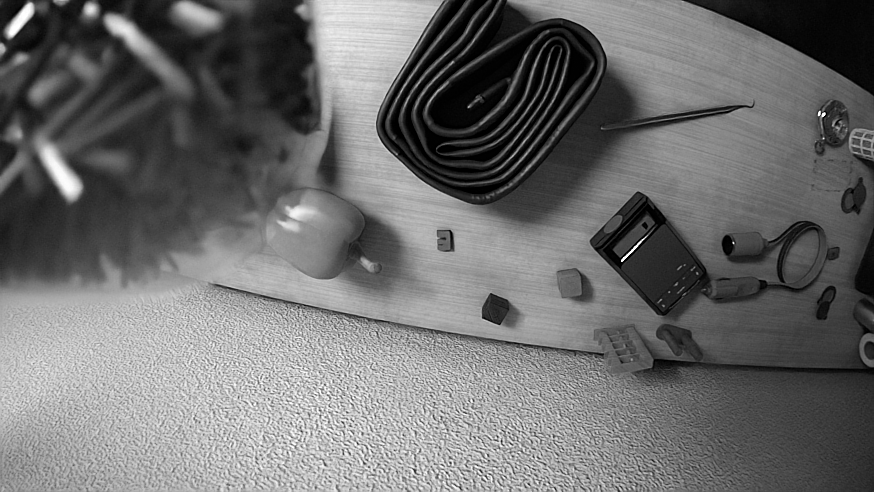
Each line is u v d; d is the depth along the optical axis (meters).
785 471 0.233
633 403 0.347
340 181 0.361
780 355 0.353
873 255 0.271
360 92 0.330
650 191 0.321
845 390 0.333
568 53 0.244
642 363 0.313
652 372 0.398
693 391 0.363
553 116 0.261
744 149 0.289
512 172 0.278
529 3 0.283
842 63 0.790
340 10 0.306
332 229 0.309
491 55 0.251
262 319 0.422
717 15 0.253
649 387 0.371
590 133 0.313
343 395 0.330
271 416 0.291
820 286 0.315
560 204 0.338
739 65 0.264
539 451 0.287
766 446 0.269
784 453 0.255
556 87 0.255
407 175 0.350
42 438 0.194
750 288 0.316
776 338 0.346
